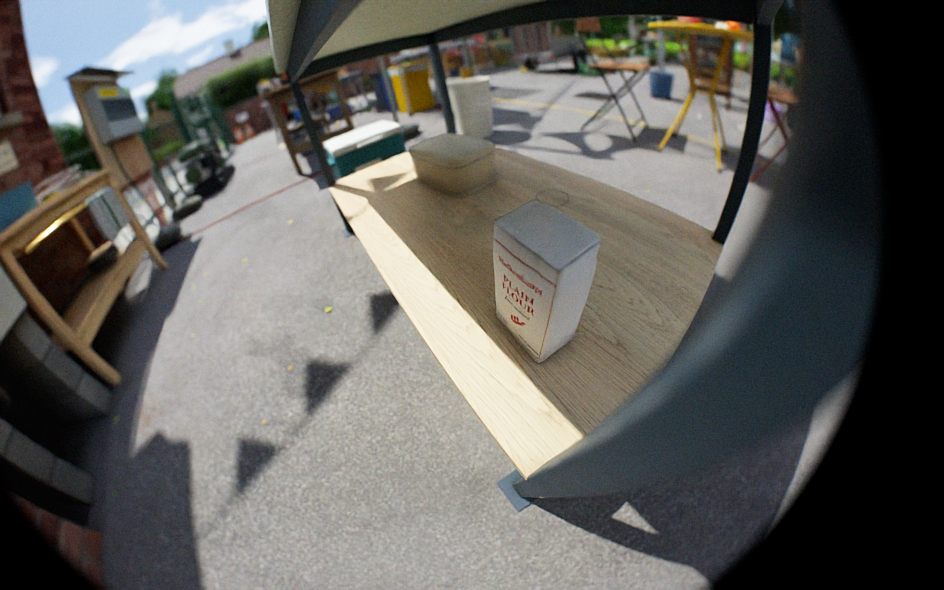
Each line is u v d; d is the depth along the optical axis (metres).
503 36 6.728
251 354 0.725
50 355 0.357
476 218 0.654
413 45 0.989
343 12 0.169
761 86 0.162
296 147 2.102
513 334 0.366
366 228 0.742
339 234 1.219
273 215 1.615
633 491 0.212
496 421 0.271
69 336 0.477
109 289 0.825
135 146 1.741
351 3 0.151
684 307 0.282
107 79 1.367
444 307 0.456
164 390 0.610
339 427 0.498
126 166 1.503
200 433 0.484
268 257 1.202
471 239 0.593
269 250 1.256
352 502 0.344
